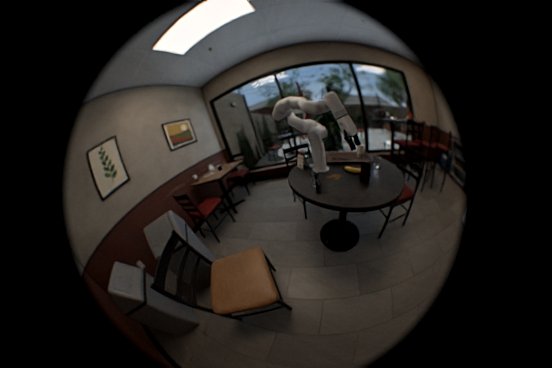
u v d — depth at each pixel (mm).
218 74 1735
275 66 1491
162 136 1342
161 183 1363
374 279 529
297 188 713
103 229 435
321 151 730
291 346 335
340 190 561
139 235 925
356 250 843
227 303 443
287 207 1775
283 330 476
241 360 241
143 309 228
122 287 198
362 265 695
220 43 787
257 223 1664
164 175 1416
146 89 819
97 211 391
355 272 679
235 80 1799
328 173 754
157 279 281
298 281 826
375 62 685
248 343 399
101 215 443
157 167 1301
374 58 627
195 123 1983
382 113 1099
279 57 1352
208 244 1527
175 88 1363
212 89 1981
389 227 817
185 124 1743
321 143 705
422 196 732
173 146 1549
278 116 738
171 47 412
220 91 1988
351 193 509
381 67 700
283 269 975
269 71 1582
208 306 728
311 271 867
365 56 715
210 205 1526
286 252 1133
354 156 865
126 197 829
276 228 1477
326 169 791
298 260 1010
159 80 914
